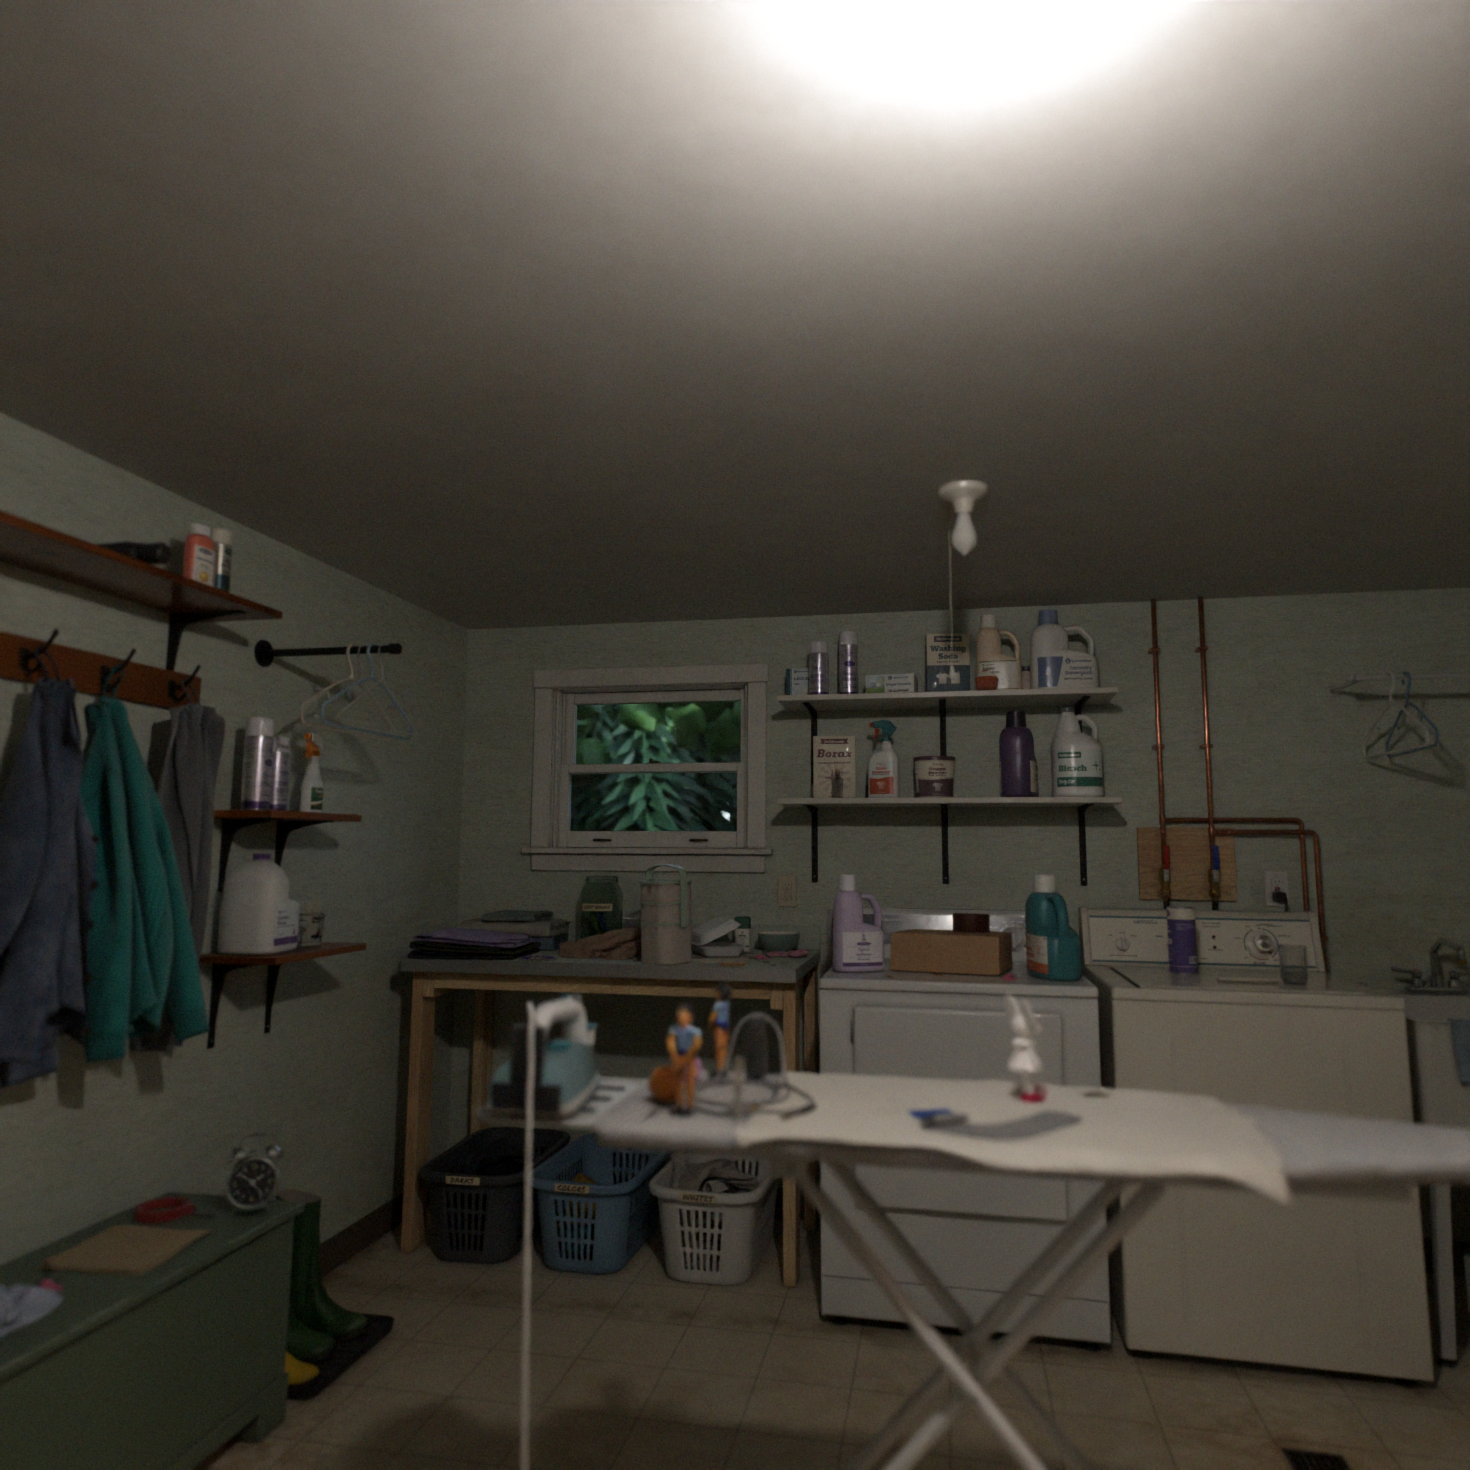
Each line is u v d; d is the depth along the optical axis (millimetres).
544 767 3898
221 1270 2109
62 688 2023
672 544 2908
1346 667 3390
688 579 3282
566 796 3937
